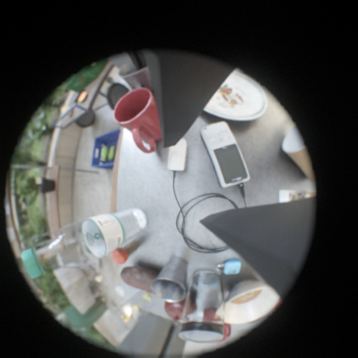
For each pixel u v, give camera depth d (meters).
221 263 0.195
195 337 0.080
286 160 0.116
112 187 0.570
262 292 0.135
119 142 0.521
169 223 0.231
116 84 0.503
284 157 0.117
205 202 0.198
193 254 0.218
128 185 0.260
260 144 0.138
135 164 0.246
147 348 0.358
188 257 0.223
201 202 0.201
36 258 0.052
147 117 0.136
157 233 0.245
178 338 0.528
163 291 0.178
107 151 0.826
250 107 0.120
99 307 1.314
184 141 0.176
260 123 0.127
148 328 0.575
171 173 0.216
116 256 0.189
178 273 0.170
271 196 0.143
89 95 0.458
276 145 0.121
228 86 0.125
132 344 0.409
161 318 0.687
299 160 0.078
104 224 0.136
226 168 0.150
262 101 0.096
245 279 0.173
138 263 0.282
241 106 0.129
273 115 0.105
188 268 0.226
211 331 0.069
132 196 0.259
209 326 0.078
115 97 0.577
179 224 0.223
